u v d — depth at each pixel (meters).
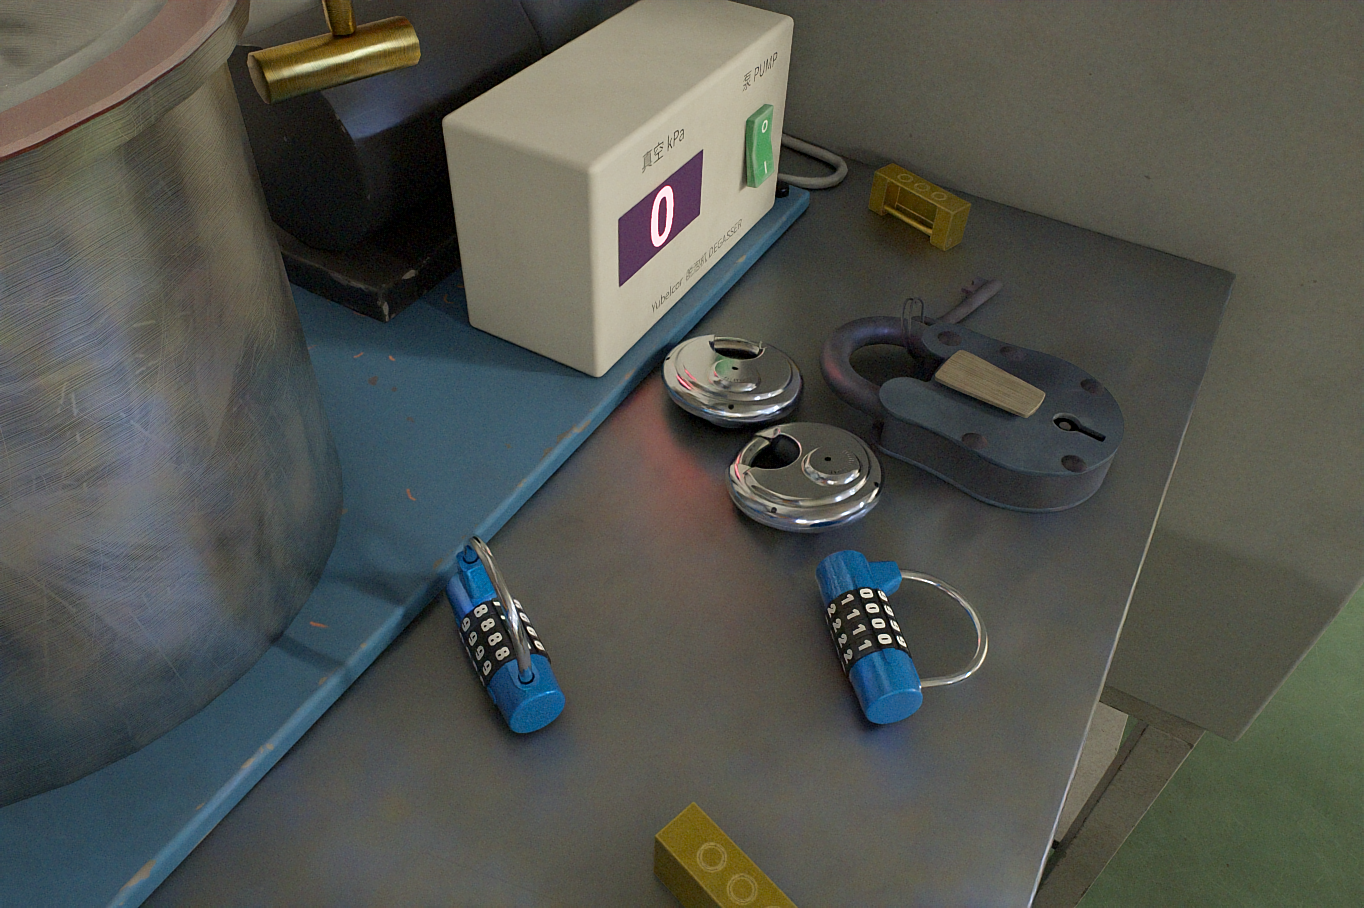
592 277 0.449
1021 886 0.335
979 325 0.553
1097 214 0.624
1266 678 0.771
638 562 0.427
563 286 0.462
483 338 0.511
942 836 0.346
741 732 0.372
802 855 0.340
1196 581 0.750
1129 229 0.620
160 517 0.306
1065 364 0.490
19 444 0.260
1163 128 0.576
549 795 0.352
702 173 0.503
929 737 0.373
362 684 0.380
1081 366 0.531
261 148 0.497
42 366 0.255
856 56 0.641
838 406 0.502
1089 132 0.597
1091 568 0.433
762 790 0.356
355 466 0.444
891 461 0.475
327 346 0.502
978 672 0.394
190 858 0.332
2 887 0.311
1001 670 0.395
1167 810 1.323
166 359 0.287
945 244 0.600
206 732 0.351
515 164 0.431
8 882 0.313
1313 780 1.361
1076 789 1.166
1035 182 0.632
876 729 0.375
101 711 0.325
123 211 0.259
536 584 0.417
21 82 0.398
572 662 0.391
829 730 0.374
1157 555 0.754
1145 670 0.829
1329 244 0.568
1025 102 0.606
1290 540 0.691
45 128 0.223
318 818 0.343
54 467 0.270
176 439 0.301
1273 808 1.330
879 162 0.677
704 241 0.536
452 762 0.359
